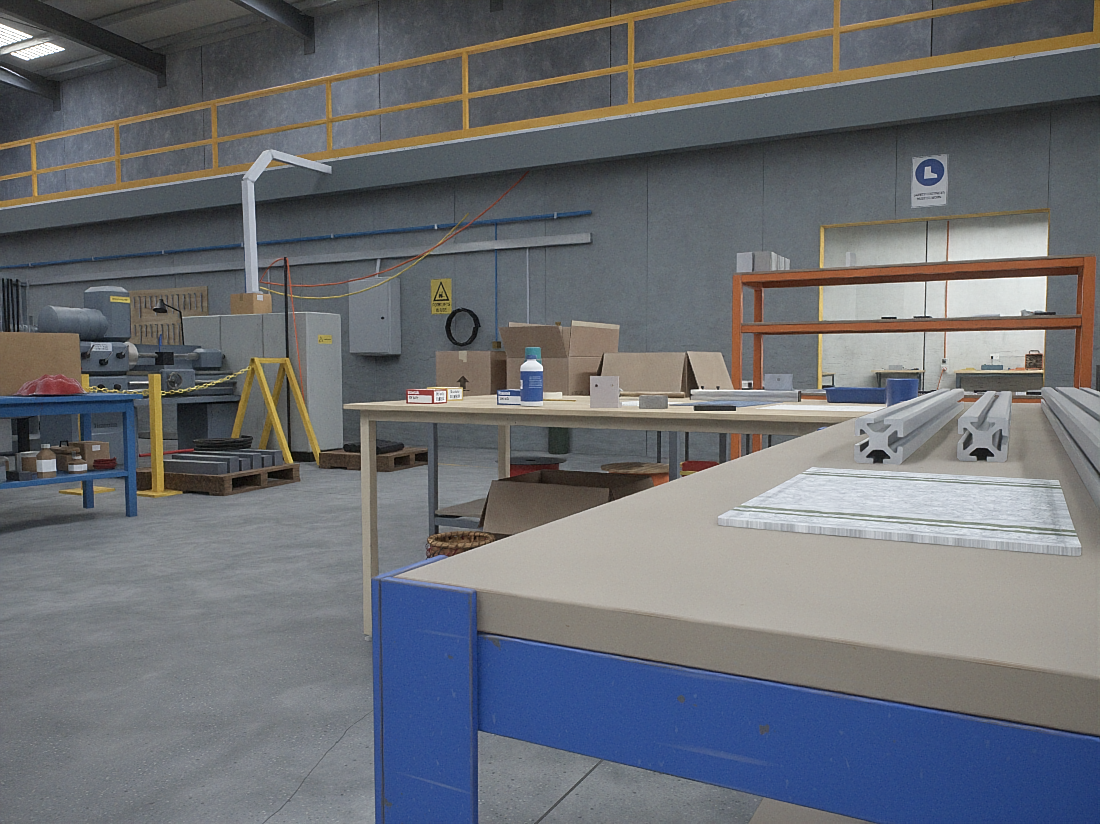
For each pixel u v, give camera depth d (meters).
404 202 10.586
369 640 3.119
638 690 0.314
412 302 10.615
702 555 0.403
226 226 12.036
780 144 8.434
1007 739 0.258
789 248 8.450
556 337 4.287
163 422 12.882
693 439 9.022
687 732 0.306
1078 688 0.249
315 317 8.835
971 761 0.263
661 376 4.196
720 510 0.526
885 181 8.007
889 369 13.048
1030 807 0.256
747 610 0.313
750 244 8.627
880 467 0.740
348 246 11.037
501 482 3.294
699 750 0.304
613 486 3.513
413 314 10.618
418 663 0.354
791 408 2.663
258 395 9.098
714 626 0.300
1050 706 0.253
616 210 9.281
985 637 0.281
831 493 0.565
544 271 9.732
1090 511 0.519
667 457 9.168
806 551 0.411
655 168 9.048
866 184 8.086
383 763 0.366
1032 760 0.255
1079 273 5.447
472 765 0.345
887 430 0.763
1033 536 0.423
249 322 9.099
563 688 0.328
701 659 0.303
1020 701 0.256
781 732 0.290
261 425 9.102
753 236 8.608
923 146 7.840
